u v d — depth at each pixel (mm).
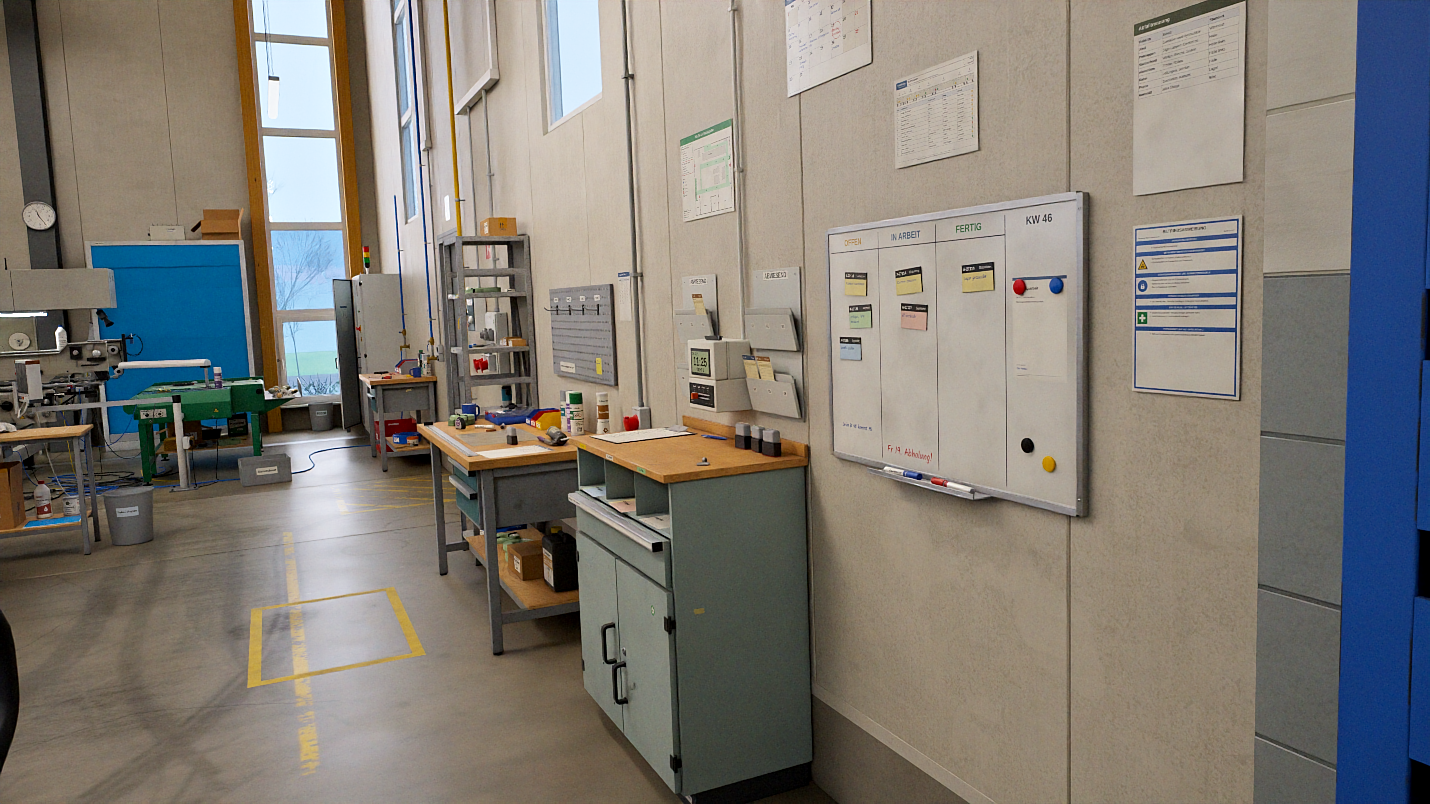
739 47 2999
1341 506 1402
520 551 4577
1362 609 313
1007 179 1975
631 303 4055
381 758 3178
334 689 3775
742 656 2756
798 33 2666
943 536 2254
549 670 3888
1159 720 1729
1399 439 299
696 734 2710
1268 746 1537
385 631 4435
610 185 4183
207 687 3843
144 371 11004
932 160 2182
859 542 2585
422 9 8173
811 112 2643
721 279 3241
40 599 5155
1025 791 2064
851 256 2487
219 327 11295
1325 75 1377
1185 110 1582
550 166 5009
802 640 2841
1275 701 1520
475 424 5167
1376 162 299
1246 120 1492
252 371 11461
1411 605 300
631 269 4025
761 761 2810
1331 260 1389
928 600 2326
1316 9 1382
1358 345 308
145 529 6374
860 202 2461
